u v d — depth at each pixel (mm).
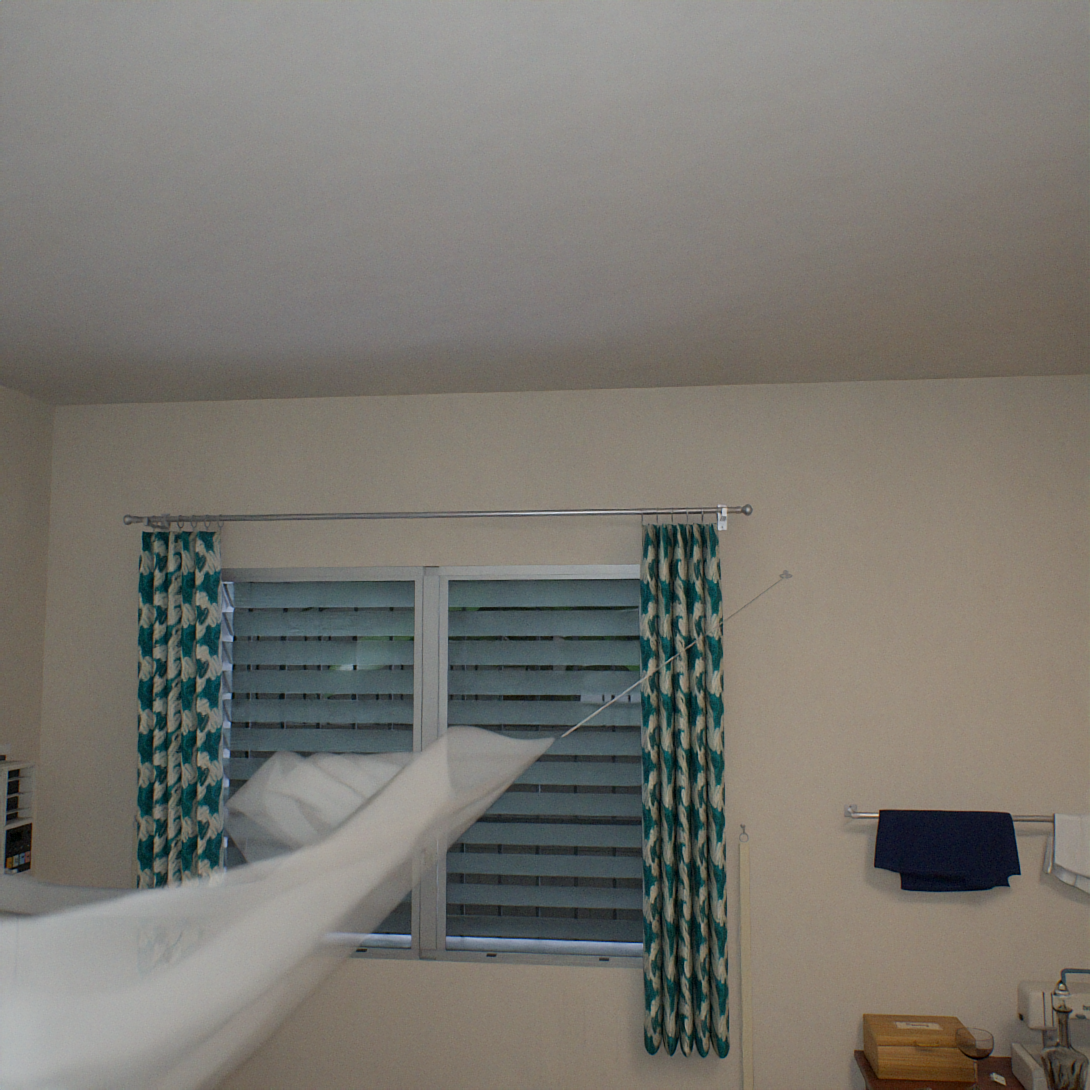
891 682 3069
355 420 3346
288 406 3379
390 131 1612
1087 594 3024
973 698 3037
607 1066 3068
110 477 3432
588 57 1408
